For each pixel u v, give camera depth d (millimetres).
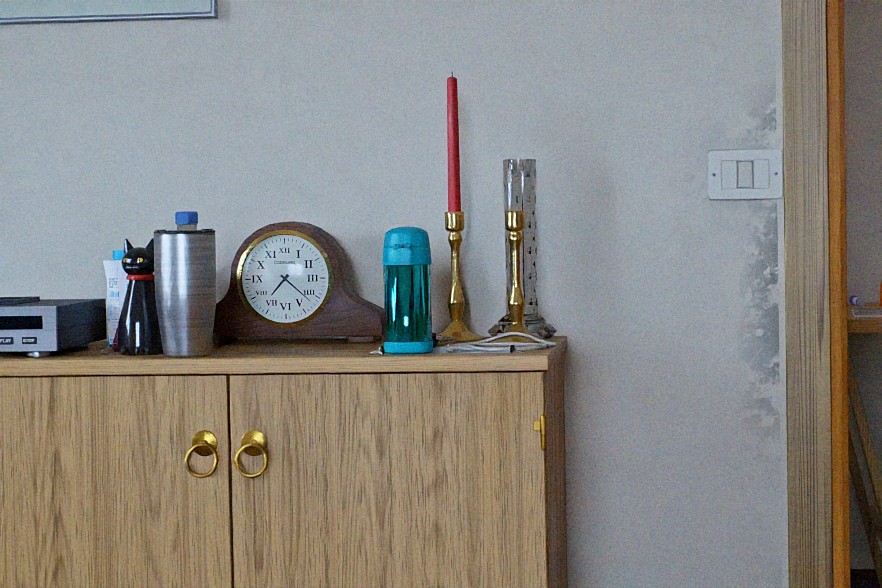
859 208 5408
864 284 5414
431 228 3475
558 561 3256
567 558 3471
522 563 3035
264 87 3497
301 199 3497
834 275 3403
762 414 3426
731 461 3435
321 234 3356
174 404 3083
